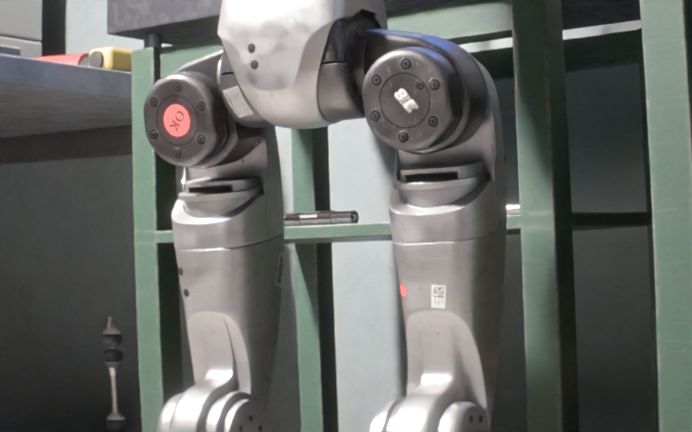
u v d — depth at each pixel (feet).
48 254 7.978
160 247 5.239
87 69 6.054
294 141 6.231
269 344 4.087
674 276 3.401
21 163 8.219
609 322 5.884
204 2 5.152
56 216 7.975
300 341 6.063
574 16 5.404
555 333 4.212
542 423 4.188
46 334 7.911
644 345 5.773
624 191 5.938
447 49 3.733
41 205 8.065
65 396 7.758
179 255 4.066
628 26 6.038
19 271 8.116
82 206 7.854
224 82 3.901
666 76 3.494
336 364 6.678
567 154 4.403
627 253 5.886
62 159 7.725
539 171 4.327
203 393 3.871
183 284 4.057
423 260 3.692
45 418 7.840
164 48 5.376
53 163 8.046
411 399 3.579
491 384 3.710
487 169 3.826
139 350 5.208
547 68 4.365
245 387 3.966
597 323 5.917
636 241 5.870
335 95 3.769
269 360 4.080
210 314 4.002
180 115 3.991
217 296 3.989
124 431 7.448
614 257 5.918
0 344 8.150
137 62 5.407
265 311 4.079
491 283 3.751
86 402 7.650
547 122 4.336
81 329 7.740
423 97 3.646
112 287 7.632
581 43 5.510
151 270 5.222
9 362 8.083
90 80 6.060
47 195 8.044
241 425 3.829
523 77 4.408
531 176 4.341
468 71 3.735
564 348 4.222
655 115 3.497
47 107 6.513
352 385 6.607
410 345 3.741
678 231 3.413
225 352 4.010
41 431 7.849
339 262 6.752
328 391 6.005
